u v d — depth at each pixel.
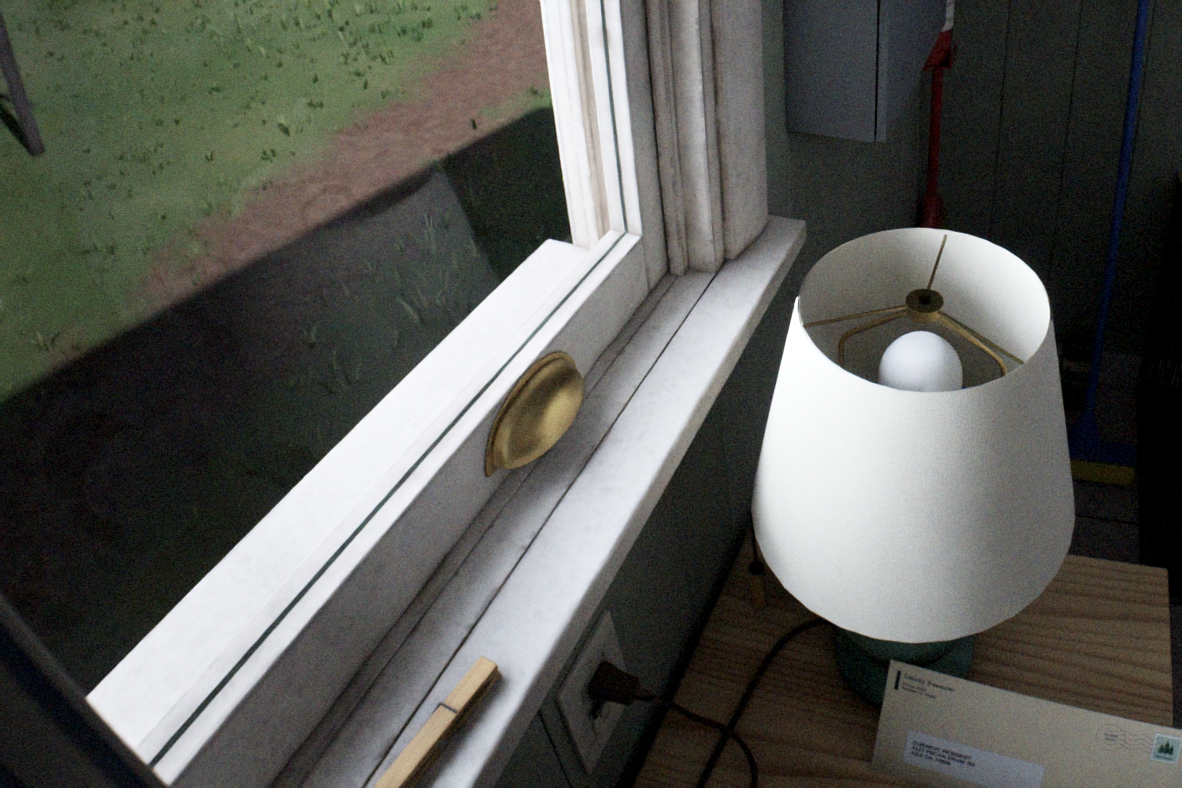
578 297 0.567
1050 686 0.639
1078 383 1.885
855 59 0.809
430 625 0.380
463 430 0.444
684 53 0.634
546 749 0.452
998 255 0.604
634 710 0.579
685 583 0.674
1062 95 1.812
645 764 0.560
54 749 0.112
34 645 0.101
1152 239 1.877
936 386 0.535
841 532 0.485
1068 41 1.771
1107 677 0.646
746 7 0.674
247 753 0.276
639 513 0.472
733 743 0.583
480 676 0.349
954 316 0.665
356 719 0.325
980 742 0.554
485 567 0.419
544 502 0.466
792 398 0.514
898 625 0.483
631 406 0.549
